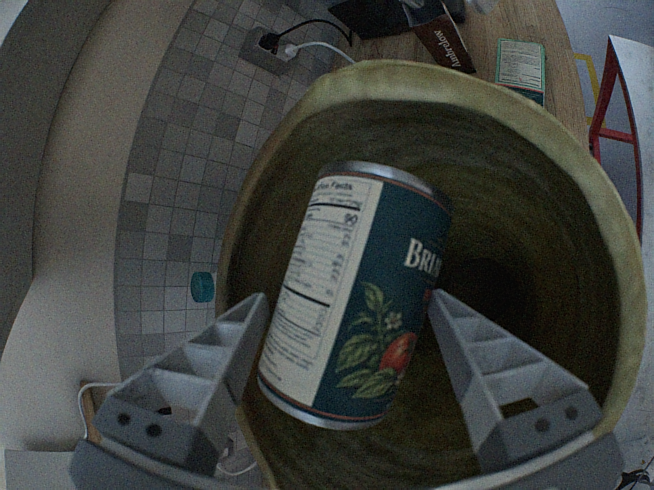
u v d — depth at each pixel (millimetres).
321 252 102
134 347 418
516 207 166
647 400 198
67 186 287
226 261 181
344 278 97
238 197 169
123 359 399
